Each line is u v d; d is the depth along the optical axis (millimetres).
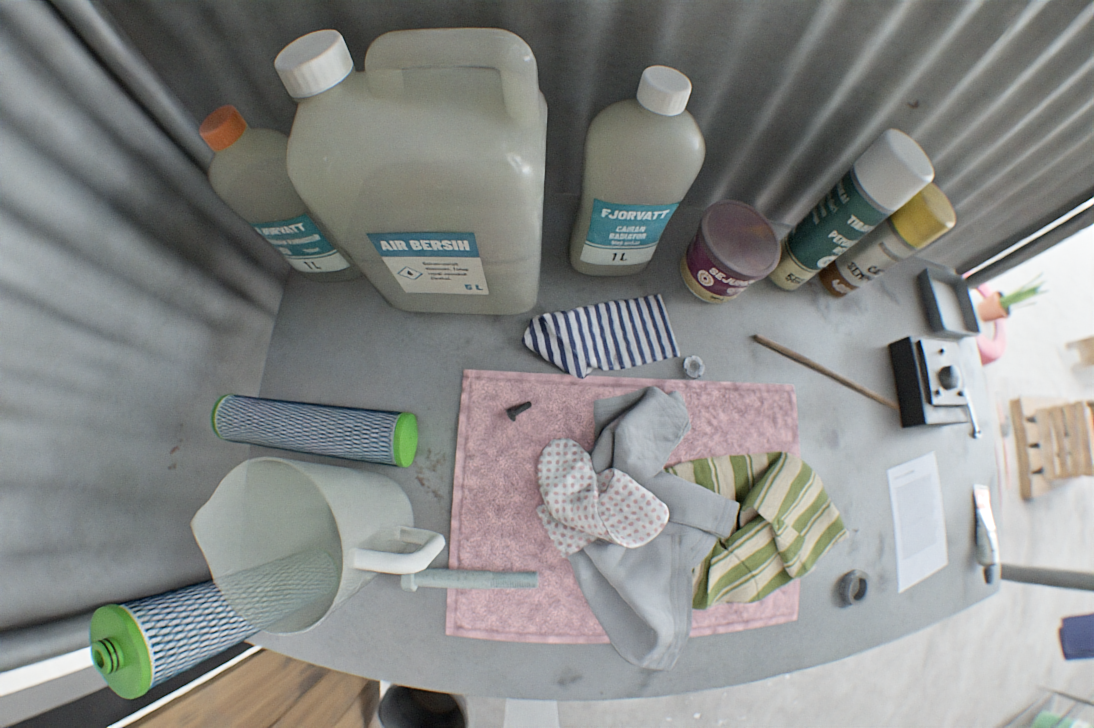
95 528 246
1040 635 817
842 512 359
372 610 331
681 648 319
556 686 311
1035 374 1306
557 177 494
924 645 930
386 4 256
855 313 435
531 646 325
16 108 125
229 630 176
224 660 387
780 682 952
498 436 383
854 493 365
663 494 346
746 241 360
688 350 416
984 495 346
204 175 395
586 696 308
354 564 209
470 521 358
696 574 333
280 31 259
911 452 377
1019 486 1104
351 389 399
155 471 347
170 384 382
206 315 449
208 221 424
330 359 409
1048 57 125
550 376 401
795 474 347
